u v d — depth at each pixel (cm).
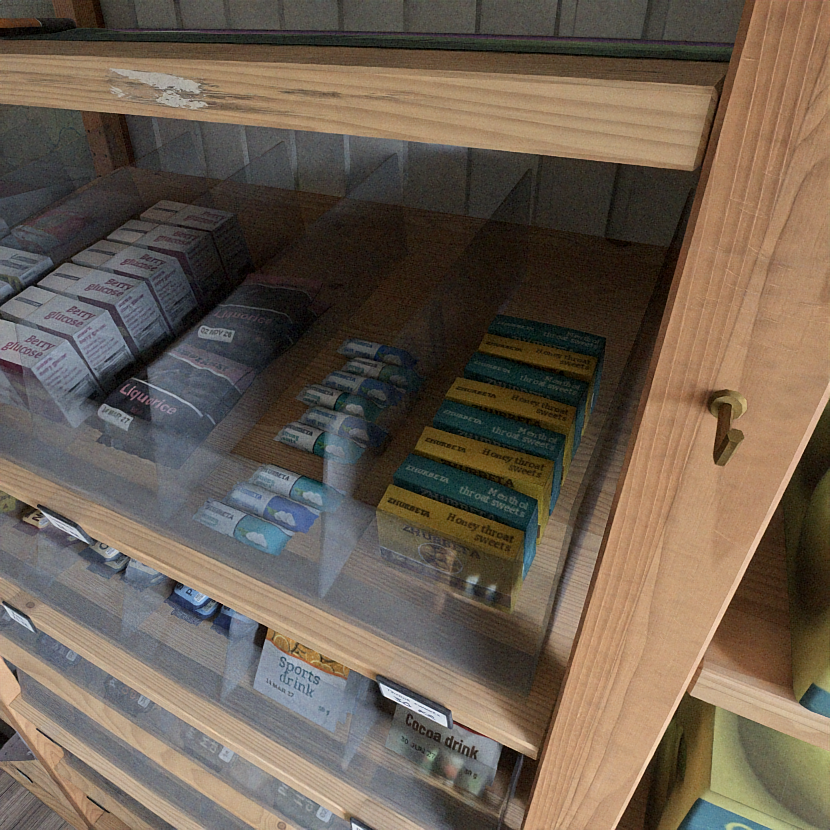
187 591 60.3
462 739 47.4
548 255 60.2
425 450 35.7
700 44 38.4
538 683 31.3
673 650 21.3
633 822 34.3
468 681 31.7
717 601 19.3
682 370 16.0
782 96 12.1
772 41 11.7
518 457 34.6
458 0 60.4
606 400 45.3
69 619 60.7
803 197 12.8
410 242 64.6
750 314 14.5
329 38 35.1
